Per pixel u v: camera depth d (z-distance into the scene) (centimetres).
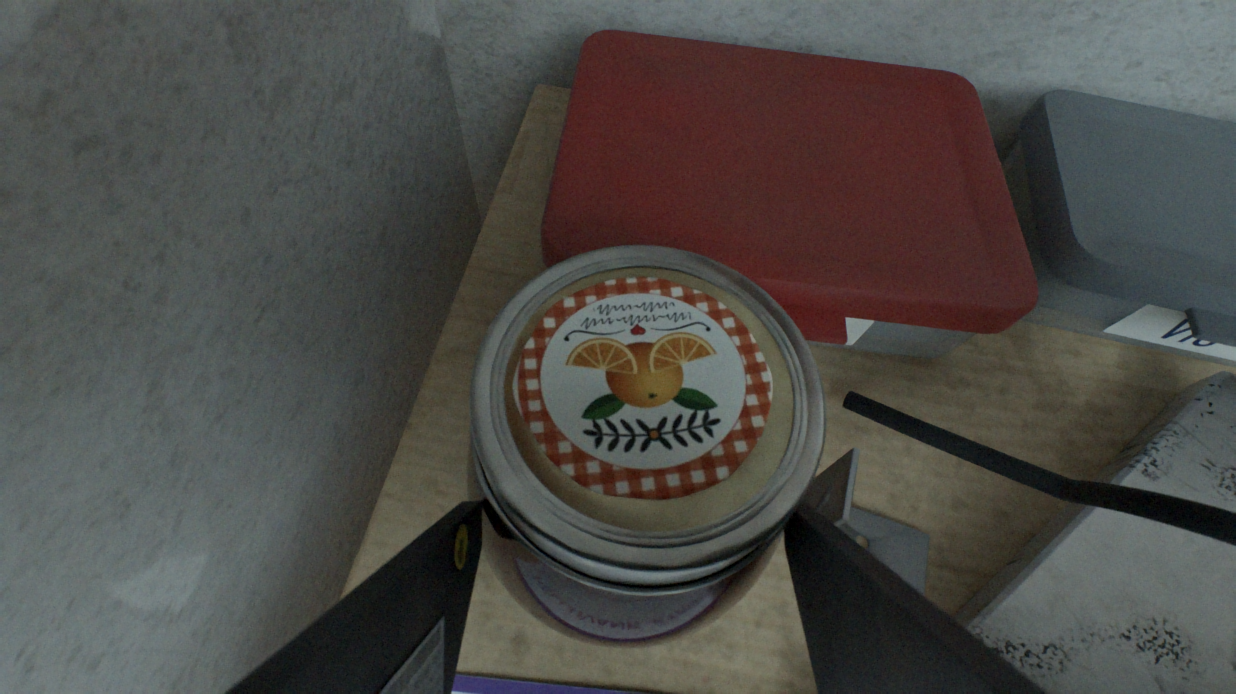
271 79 16.9
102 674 14.8
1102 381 21.3
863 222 18.6
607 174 18.9
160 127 13.6
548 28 26.5
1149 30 22.2
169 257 14.5
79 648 14.0
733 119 20.6
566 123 19.8
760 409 11.0
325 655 6.1
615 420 10.7
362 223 23.6
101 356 13.1
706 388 11.2
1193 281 18.1
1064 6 22.0
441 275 33.7
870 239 18.2
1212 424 18.7
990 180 19.7
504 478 9.9
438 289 33.7
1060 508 18.8
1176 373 21.7
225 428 17.7
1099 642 15.3
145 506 15.2
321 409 23.1
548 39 26.9
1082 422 20.4
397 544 17.0
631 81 21.3
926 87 22.2
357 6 20.5
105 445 13.6
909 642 6.8
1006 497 18.9
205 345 16.2
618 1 24.8
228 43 15.1
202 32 14.2
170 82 13.6
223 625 19.4
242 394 18.2
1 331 11.0
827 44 24.9
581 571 10.4
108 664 14.9
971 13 22.8
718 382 11.2
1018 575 16.1
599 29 26.1
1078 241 18.6
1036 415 20.4
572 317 11.8
